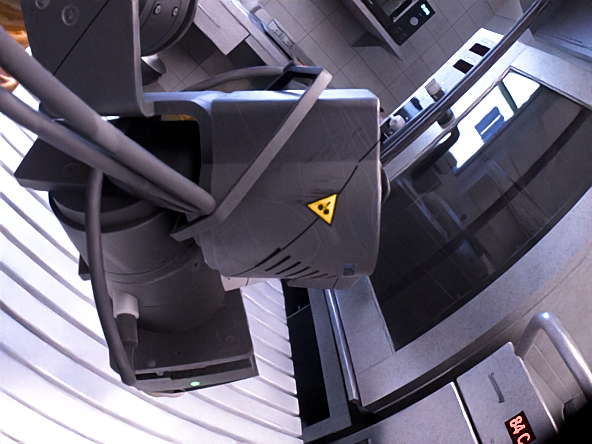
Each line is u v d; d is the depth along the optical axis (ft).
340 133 0.462
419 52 8.752
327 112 0.464
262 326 1.947
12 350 0.888
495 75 3.126
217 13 6.577
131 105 0.472
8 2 0.792
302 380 3.440
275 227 0.452
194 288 0.605
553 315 1.214
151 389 0.644
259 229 0.456
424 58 8.783
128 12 0.463
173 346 0.621
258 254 0.463
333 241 0.442
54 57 0.485
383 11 7.174
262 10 8.531
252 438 1.215
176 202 0.391
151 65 8.106
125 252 0.510
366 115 0.456
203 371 0.634
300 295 4.033
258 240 0.457
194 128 0.569
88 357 1.074
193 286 0.602
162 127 0.577
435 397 1.504
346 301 2.553
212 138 0.488
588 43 5.159
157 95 0.599
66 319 1.166
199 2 6.539
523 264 1.715
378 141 0.454
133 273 0.539
